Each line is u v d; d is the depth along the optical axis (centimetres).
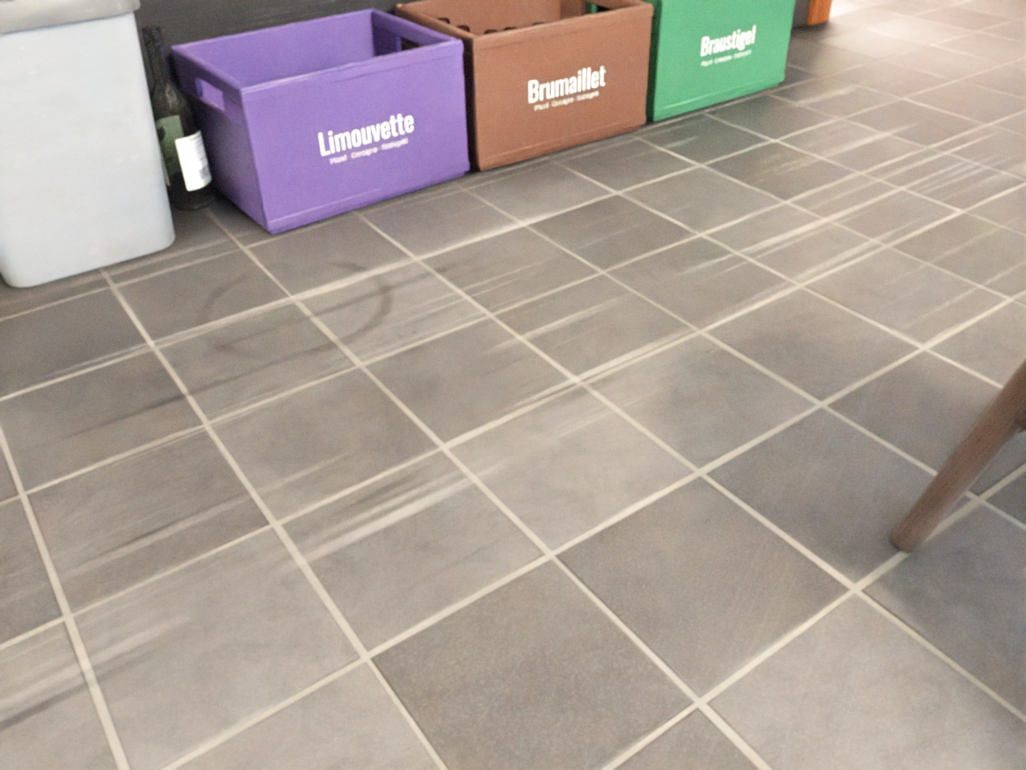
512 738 71.8
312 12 165.3
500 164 167.8
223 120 142.6
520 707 74.1
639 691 75.1
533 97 163.8
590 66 167.6
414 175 157.3
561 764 69.9
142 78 128.5
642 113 180.5
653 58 178.7
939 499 82.7
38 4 114.2
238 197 151.2
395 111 149.0
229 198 157.4
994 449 77.7
